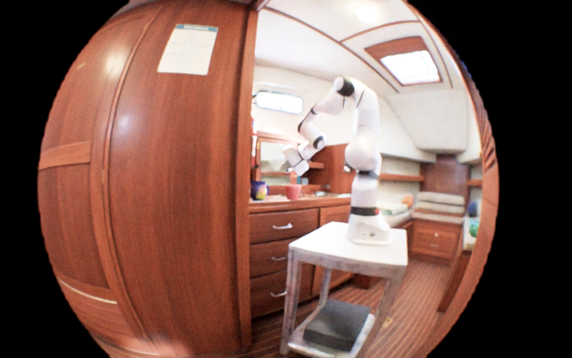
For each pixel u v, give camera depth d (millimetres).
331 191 1791
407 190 2360
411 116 1697
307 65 1447
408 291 1126
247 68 708
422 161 2210
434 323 504
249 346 791
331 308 867
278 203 1032
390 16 488
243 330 766
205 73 639
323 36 981
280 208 1035
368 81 1530
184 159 638
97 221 461
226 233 732
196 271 674
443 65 618
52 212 286
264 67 1504
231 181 732
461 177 1573
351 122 1836
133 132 531
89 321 291
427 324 560
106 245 479
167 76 566
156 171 589
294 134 1744
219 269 722
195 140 653
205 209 687
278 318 1106
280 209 1035
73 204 392
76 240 391
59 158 318
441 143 1557
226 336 741
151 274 580
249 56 707
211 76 655
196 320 667
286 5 687
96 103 417
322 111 935
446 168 1868
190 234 662
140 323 512
